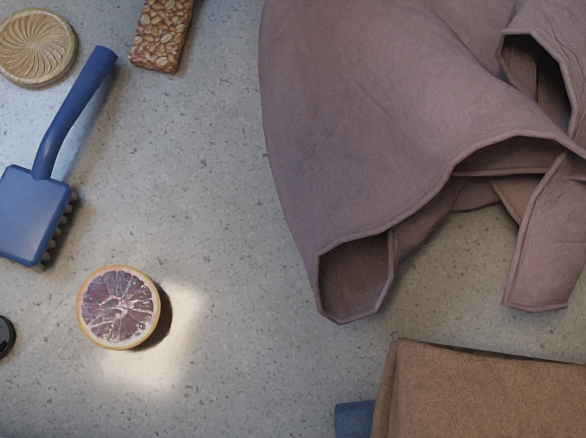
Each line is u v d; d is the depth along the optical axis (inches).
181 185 23.22
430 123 17.80
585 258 19.08
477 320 22.44
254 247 22.80
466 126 17.27
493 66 21.49
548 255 18.89
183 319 22.22
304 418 21.63
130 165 23.33
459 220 23.17
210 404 21.65
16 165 22.02
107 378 21.76
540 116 17.34
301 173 19.81
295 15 21.29
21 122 23.58
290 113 20.54
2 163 23.24
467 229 23.11
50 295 22.29
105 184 23.16
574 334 22.41
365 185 19.41
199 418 21.55
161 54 23.64
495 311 22.52
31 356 21.85
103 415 21.50
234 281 22.53
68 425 21.41
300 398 21.76
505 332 22.37
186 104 23.87
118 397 21.64
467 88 17.73
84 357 21.88
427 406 17.33
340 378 21.92
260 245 22.82
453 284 22.68
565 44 17.92
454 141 17.32
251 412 21.63
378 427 18.69
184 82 24.05
